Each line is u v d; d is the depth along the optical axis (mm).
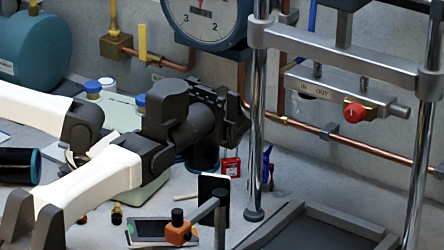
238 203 2318
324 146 2453
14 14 2629
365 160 2400
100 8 2695
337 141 2363
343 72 2338
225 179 2172
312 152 2481
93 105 1910
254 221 2253
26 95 1881
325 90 1996
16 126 2598
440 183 2306
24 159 2326
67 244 2176
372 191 2366
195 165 2407
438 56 1844
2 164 2325
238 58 2391
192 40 2409
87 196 1549
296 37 1996
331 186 2382
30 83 2636
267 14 2034
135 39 2667
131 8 2632
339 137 2359
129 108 2288
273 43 2025
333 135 2366
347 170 2442
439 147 2270
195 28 2396
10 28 2599
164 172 2354
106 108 2287
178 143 1688
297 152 2509
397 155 2292
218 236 2072
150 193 2314
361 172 2421
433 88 1862
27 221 1519
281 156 2492
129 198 2284
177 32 2422
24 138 2548
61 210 1475
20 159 2326
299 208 2265
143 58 2562
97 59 2777
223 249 2091
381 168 2383
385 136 2341
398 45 2227
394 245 2155
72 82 2780
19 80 2605
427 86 1862
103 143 1901
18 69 2587
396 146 2335
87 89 2291
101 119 1905
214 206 2014
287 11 2304
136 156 1610
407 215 2017
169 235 1924
